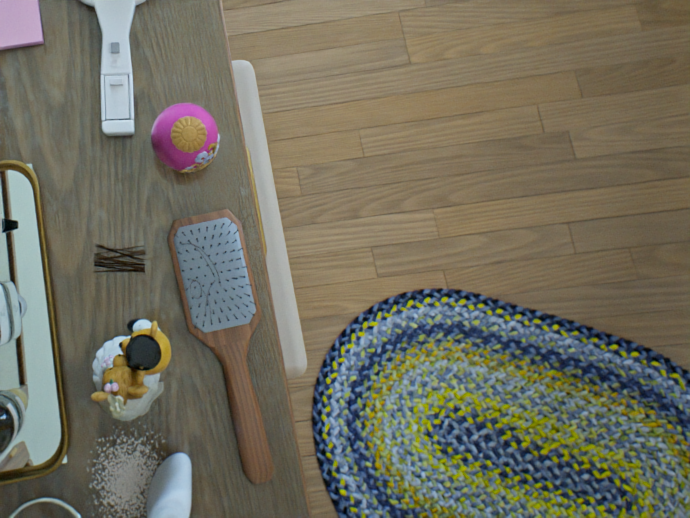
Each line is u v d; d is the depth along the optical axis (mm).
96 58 802
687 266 1453
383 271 1463
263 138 1073
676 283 1447
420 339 1430
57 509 715
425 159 1504
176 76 796
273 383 732
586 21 1553
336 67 1547
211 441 723
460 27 1557
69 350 743
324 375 1421
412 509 1376
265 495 713
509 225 1475
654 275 1451
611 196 1482
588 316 1439
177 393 732
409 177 1498
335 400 1411
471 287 1453
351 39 1558
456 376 1416
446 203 1486
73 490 718
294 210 1490
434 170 1500
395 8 1569
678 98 1516
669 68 1529
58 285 755
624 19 1551
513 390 1409
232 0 1582
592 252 1461
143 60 800
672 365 1413
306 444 1405
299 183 1504
